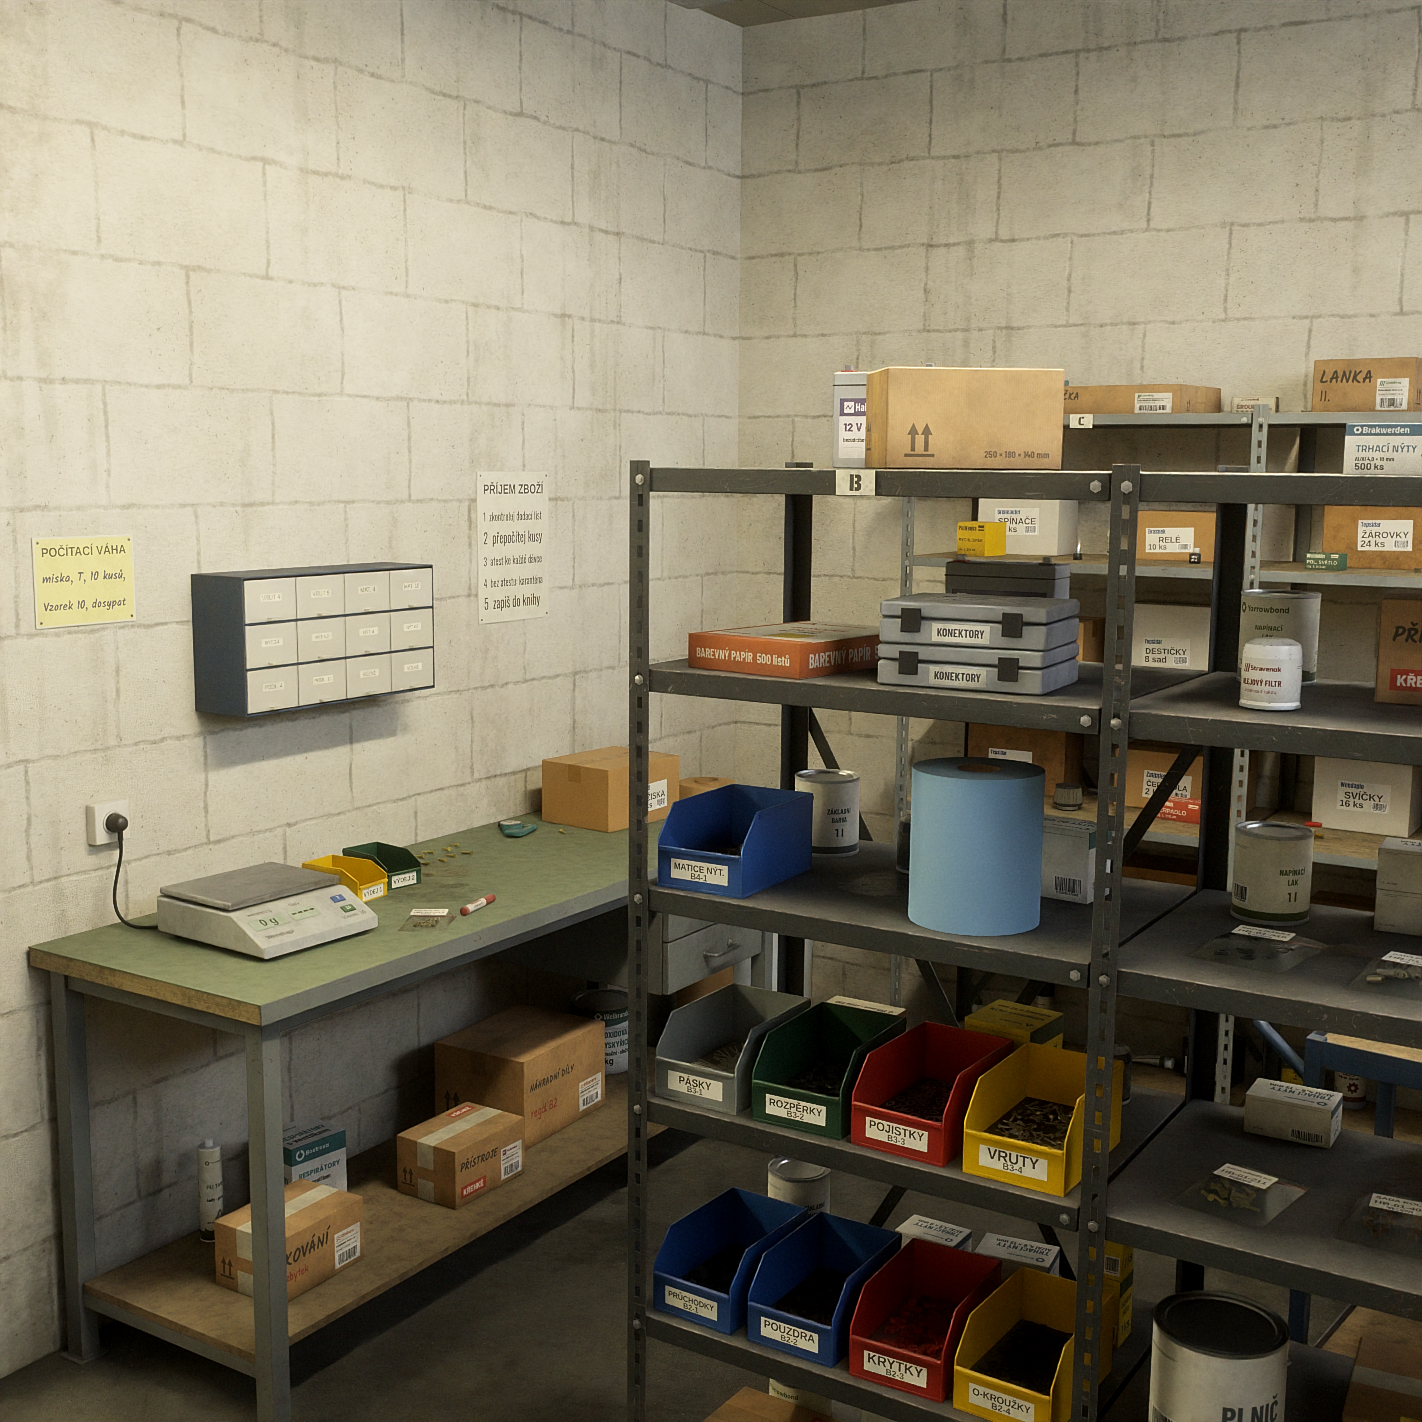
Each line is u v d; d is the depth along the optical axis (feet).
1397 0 14.096
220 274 12.008
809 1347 8.431
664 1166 14.754
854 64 16.787
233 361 12.174
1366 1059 9.747
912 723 17.301
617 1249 13.190
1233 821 13.929
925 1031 8.717
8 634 10.824
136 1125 12.032
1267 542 15.184
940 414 7.731
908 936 7.778
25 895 11.098
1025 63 15.857
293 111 12.445
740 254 17.733
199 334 11.897
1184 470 15.507
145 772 11.831
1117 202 15.547
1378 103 14.267
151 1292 11.300
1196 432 15.408
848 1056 8.978
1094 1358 7.514
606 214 15.741
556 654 15.678
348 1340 11.788
